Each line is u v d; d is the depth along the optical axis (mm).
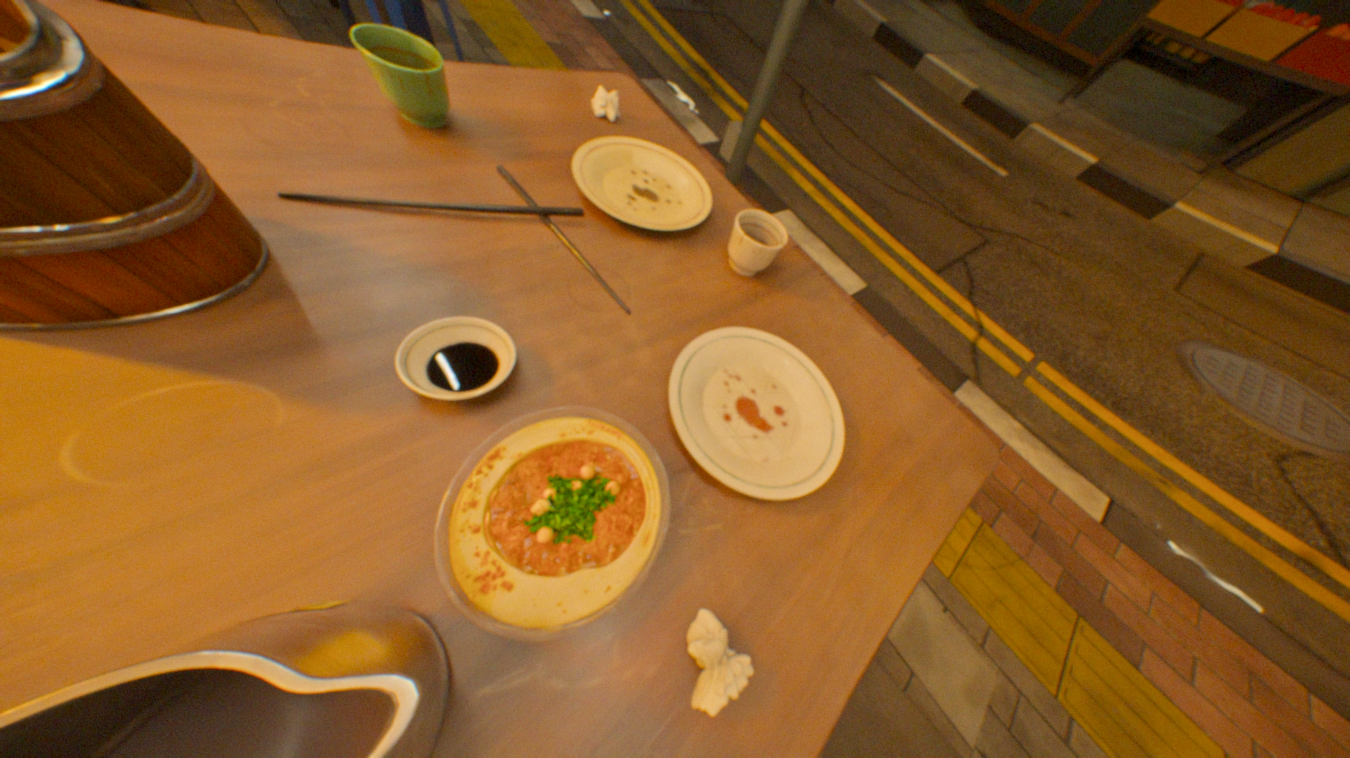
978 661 1083
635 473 283
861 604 306
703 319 418
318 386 278
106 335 267
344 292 318
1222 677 1291
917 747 520
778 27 1418
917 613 1098
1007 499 1417
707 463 309
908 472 389
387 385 289
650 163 529
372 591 231
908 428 421
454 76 507
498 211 399
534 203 424
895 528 351
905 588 324
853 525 340
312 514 242
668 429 335
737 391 375
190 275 273
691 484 315
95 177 231
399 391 289
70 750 176
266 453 252
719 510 311
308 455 256
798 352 406
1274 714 1277
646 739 231
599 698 233
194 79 384
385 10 1317
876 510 355
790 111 2712
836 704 268
